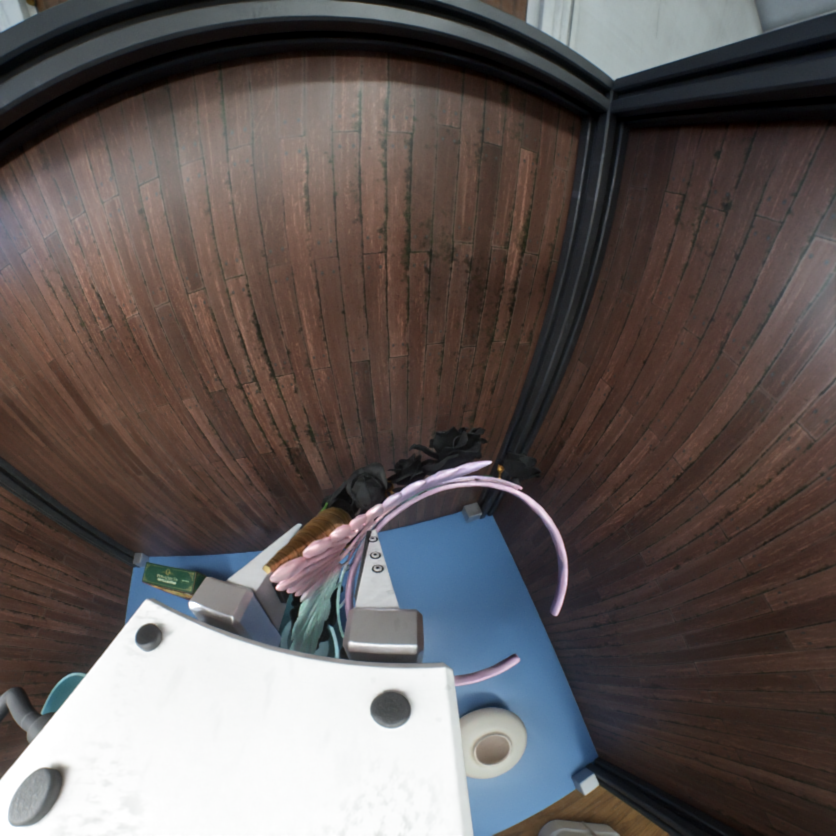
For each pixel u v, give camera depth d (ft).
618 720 0.436
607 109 0.200
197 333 0.472
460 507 1.593
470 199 0.447
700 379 0.356
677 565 0.419
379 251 0.499
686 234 0.267
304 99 0.200
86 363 0.336
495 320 0.716
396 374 0.762
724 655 0.198
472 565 1.382
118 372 0.413
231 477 0.847
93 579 0.623
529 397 0.959
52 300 0.186
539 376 0.844
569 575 0.904
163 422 0.584
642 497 0.563
